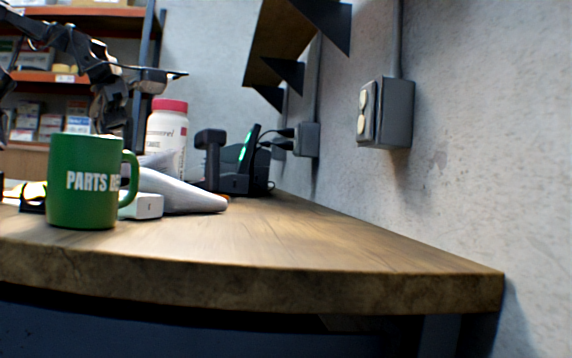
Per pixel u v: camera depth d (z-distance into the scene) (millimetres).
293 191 1779
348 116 1064
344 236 603
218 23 2948
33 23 715
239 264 368
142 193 596
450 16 565
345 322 930
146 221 563
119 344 441
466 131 516
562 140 341
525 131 397
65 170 422
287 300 373
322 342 470
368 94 697
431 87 621
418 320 421
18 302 430
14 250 340
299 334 467
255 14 2980
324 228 679
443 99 582
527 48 395
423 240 610
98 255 351
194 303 362
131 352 443
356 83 1015
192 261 363
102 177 438
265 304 370
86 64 679
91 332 436
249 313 848
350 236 608
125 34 2839
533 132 384
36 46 2671
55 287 346
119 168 465
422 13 660
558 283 327
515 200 407
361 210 905
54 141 428
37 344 428
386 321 707
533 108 385
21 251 341
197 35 2930
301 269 374
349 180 1012
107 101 630
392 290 385
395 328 667
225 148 1622
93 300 793
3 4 775
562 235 331
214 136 1082
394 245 550
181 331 450
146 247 392
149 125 817
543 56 369
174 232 499
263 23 1302
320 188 1302
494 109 456
